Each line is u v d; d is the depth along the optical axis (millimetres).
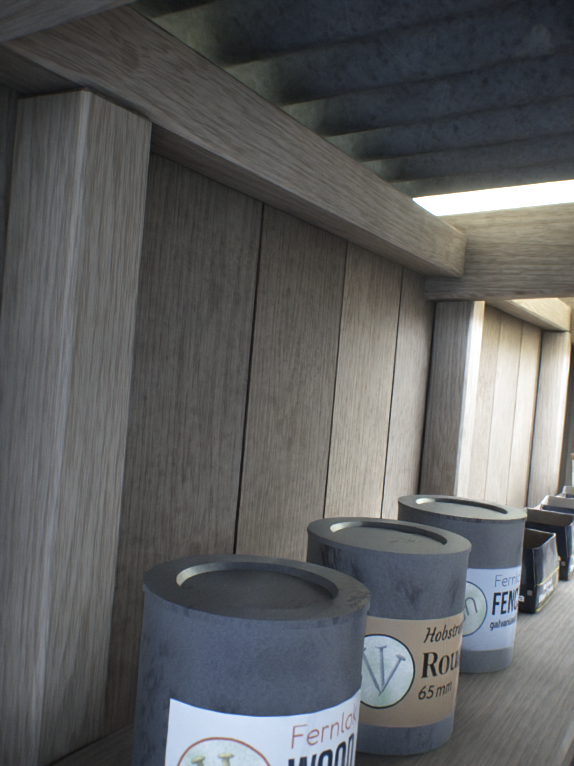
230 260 529
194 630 269
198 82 413
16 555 354
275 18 470
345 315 698
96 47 347
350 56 524
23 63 324
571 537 802
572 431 1853
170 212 469
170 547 498
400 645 387
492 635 514
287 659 266
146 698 285
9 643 355
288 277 601
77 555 359
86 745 376
